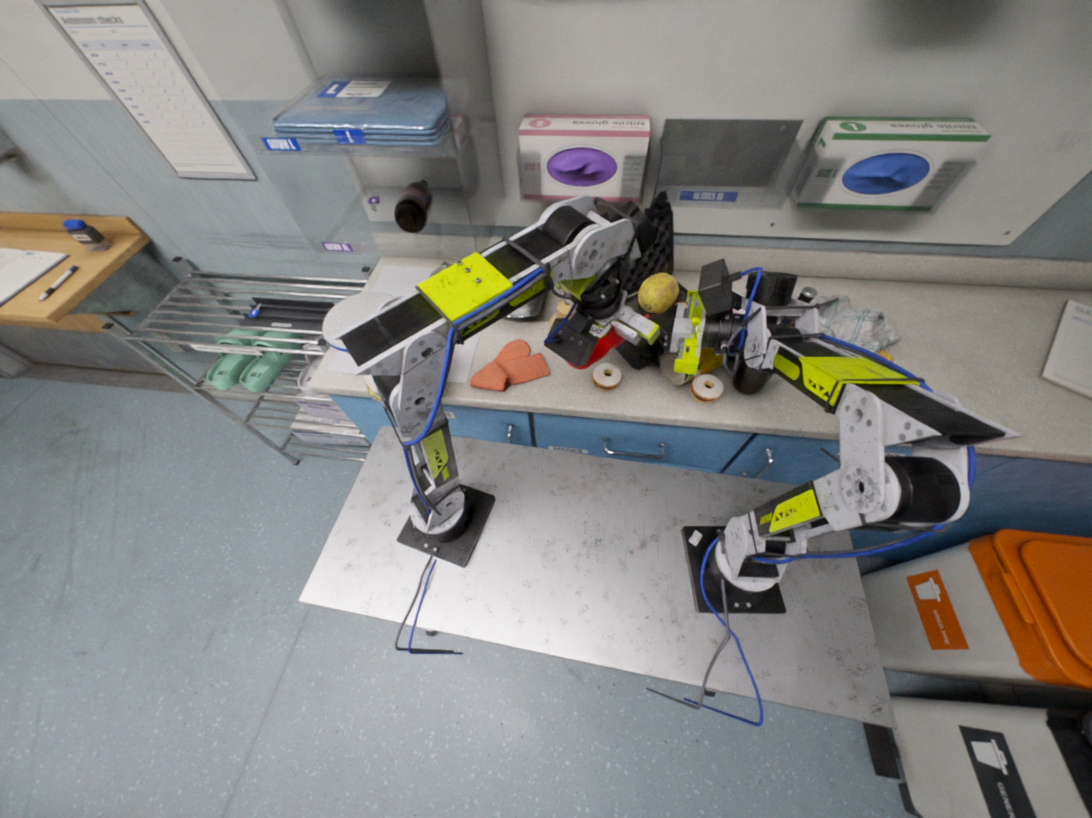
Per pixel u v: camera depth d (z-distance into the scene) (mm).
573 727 1195
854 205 733
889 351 812
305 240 1075
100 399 1990
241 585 1463
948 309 871
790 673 583
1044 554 842
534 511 735
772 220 848
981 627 901
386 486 776
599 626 627
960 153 644
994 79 616
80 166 975
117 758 1198
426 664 1301
